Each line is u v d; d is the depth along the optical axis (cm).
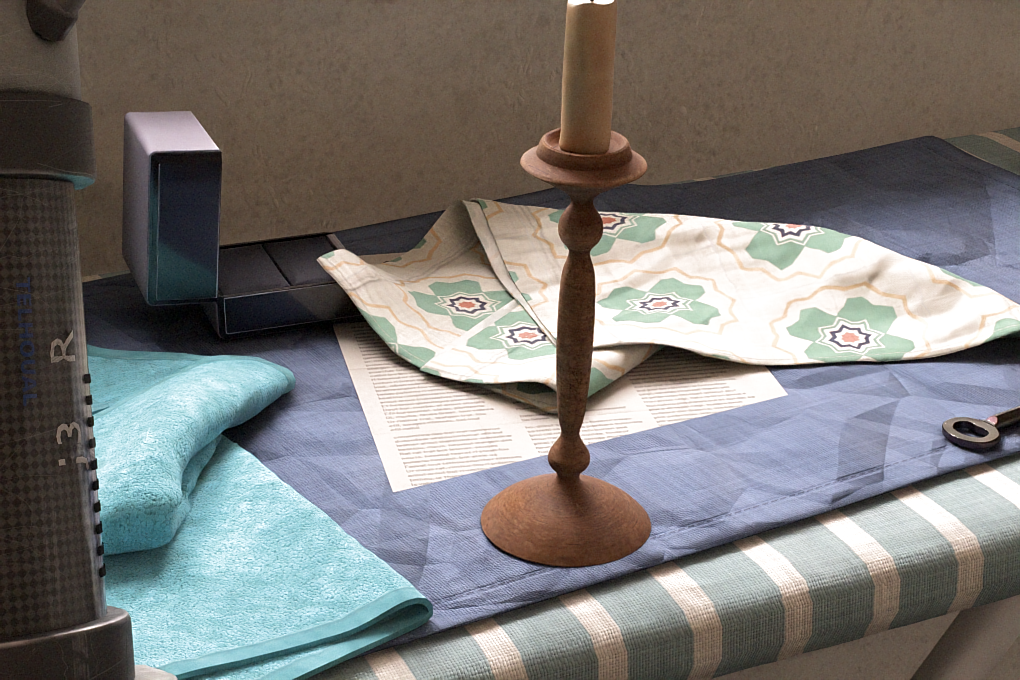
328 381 82.8
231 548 69.5
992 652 98.4
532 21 104.3
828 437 79.0
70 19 37.5
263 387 79.0
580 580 69.0
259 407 78.6
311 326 87.0
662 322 85.5
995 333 85.4
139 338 86.4
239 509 71.7
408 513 73.1
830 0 112.0
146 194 82.7
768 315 88.0
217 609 66.1
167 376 80.8
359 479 75.3
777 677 130.2
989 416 80.8
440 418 79.9
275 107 99.8
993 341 87.4
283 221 102.4
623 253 91.7
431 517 72.8
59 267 37.9
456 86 103.8
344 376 83.3
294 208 102.4
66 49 38.3
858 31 113.6
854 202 102.4
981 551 73.0
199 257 83.9
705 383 83.2
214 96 98.2
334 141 101.9
